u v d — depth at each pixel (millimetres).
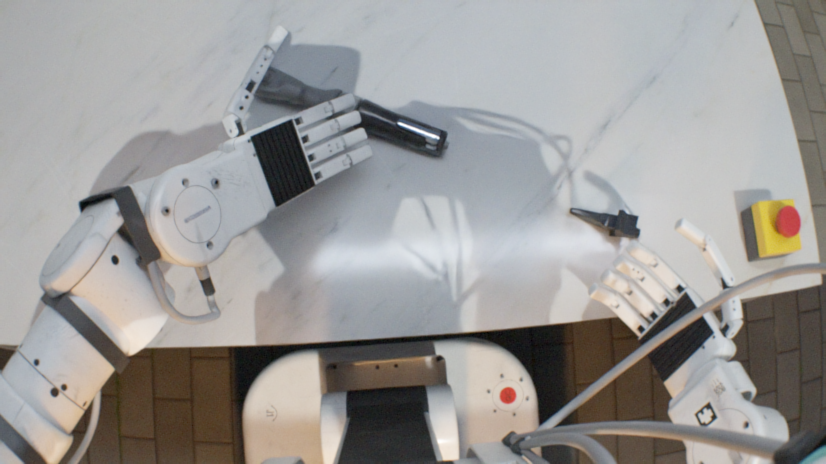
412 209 758
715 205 761
